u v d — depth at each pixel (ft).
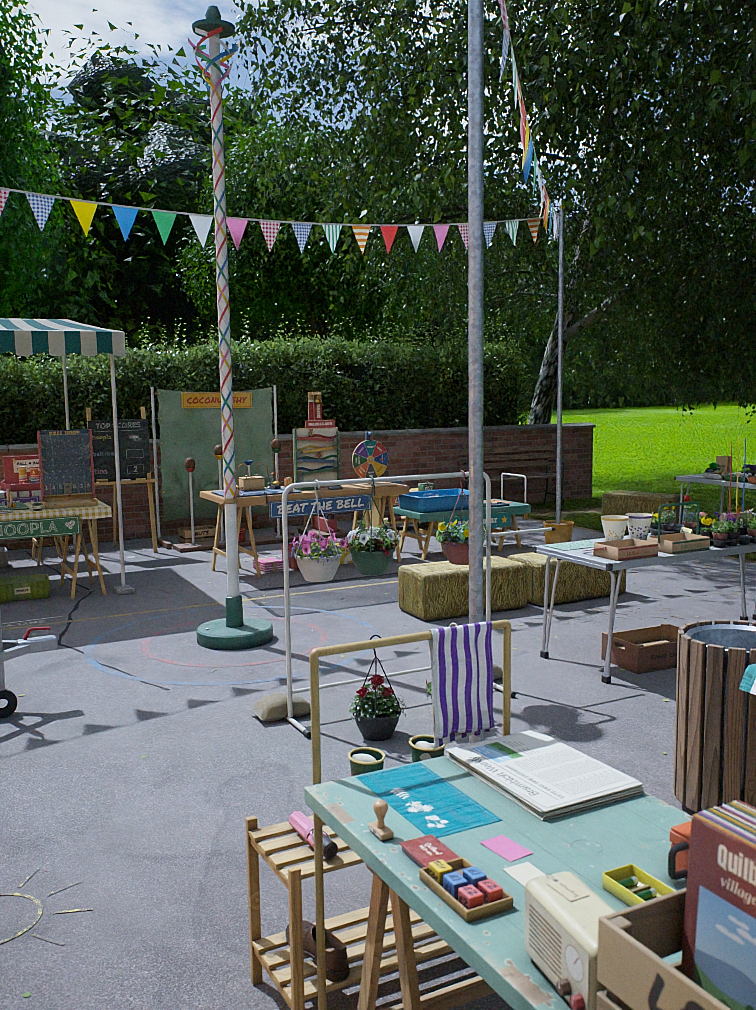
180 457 33.839
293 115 44.548
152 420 33.304
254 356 38.548
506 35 11.631
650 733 15.020
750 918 4.075
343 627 21.838
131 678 18.207
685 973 4.421
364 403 40.202
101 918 9.994
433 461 40.662
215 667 18.865
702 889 4.315
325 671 18.503
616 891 5.649
